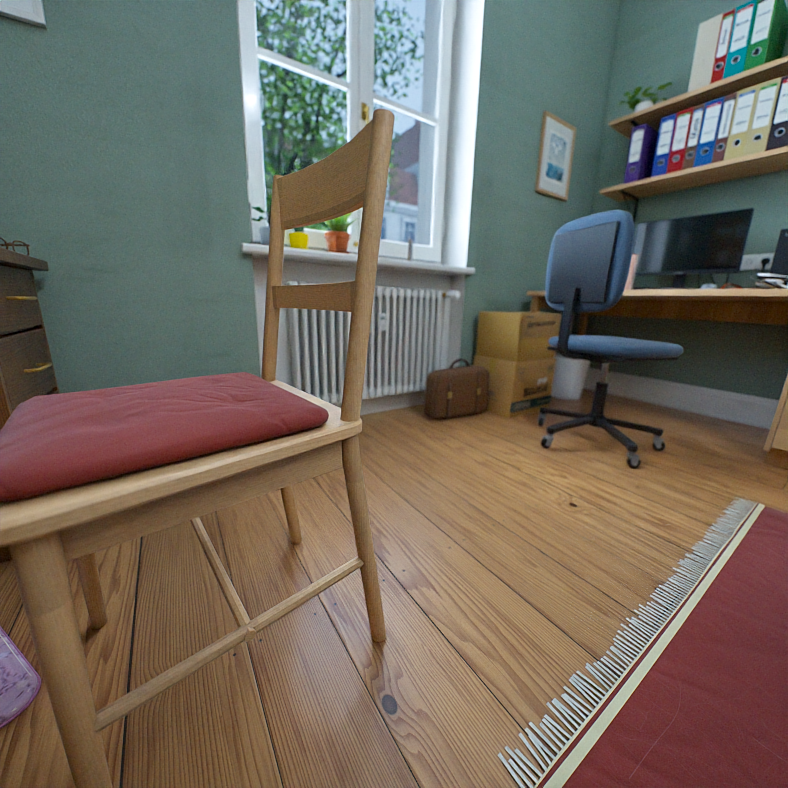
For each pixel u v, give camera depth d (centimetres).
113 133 104.8
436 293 194.7
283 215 67.9
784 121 152.3
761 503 113.5
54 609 29.8
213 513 101.7
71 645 31.2
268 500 109.3
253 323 141.3
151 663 58.7
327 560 84.5
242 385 57.7
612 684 57.3
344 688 56.1
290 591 75.0
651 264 208.0
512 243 216.0
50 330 107.3
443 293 199.1
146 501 32.4
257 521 98.7
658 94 212.0
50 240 102.6
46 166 98.4
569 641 65.0
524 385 197.6
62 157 99.9
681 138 184.4
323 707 53.2
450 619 69.3
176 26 106.9
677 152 186.8
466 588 77.1
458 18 180.0
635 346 130.2
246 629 45.0
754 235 185.0
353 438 51.2
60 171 100.3
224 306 133.9
